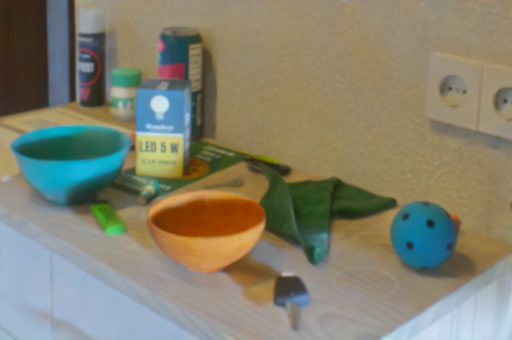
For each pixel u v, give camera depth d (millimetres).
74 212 948
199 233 869
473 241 918
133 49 1353
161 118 1051
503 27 902
